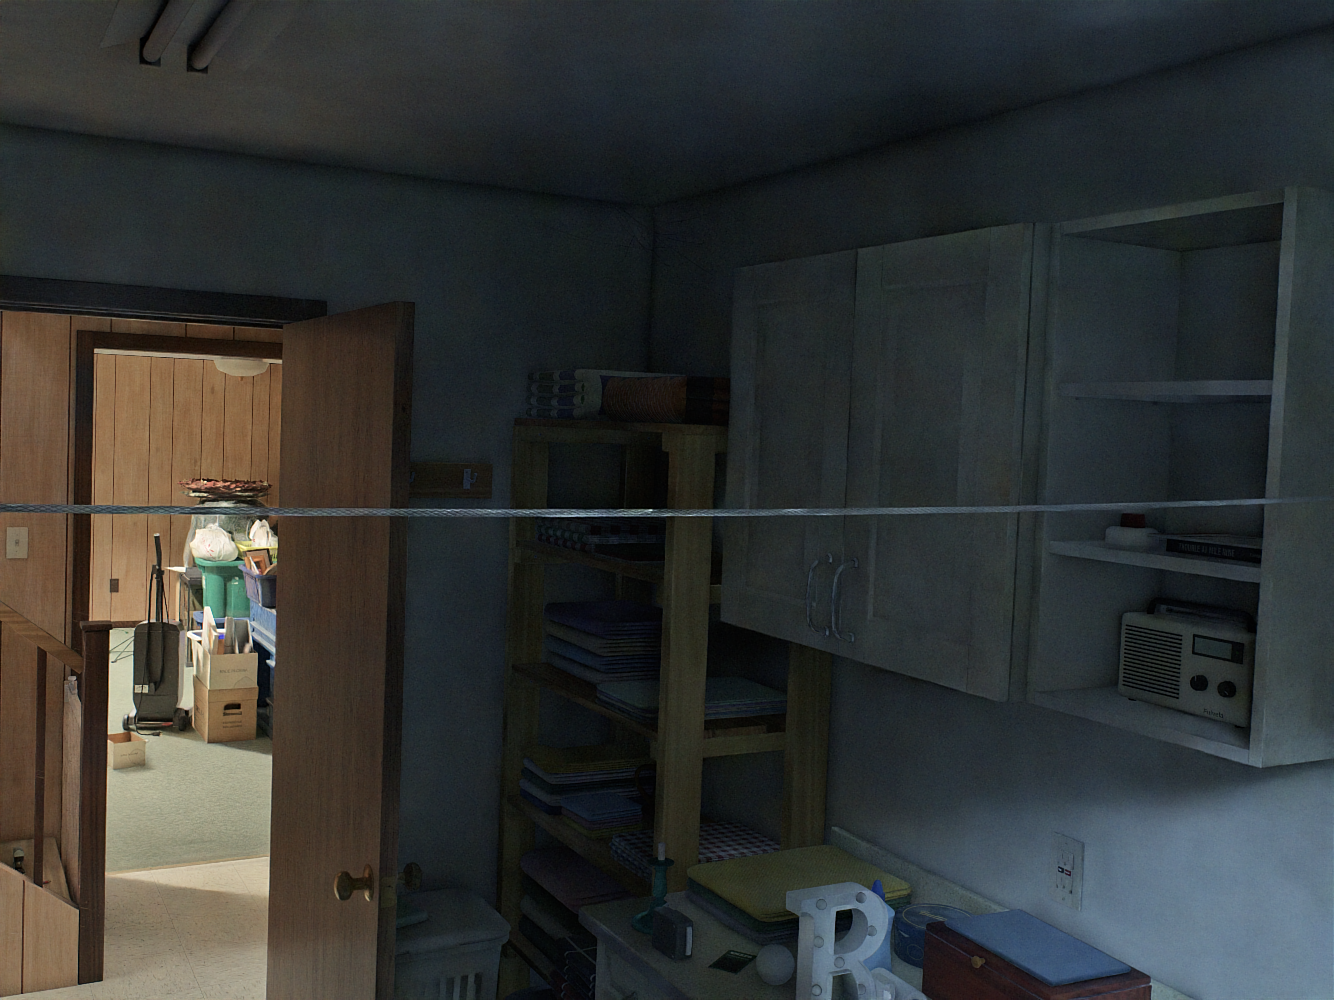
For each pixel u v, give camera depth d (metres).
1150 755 2.087
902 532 2.130
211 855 5.394
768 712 2.904
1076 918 2.219
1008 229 1.923
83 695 4.098
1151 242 1.939
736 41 2.018
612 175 3.148
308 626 2.878
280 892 3.087
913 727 2.599
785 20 1.905
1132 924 2.115
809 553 2.365
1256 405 1.902
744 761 3.146
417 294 3.290
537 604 3.412
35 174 2.870
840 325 2.283
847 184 2.811
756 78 2.226
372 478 2.457
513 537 3.374
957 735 2.485
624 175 3.142
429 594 3.354
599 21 1.945
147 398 10.768
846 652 2.257
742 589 2.558
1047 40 1.950
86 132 2.894
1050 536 1.929
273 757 3.169
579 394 3.062
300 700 2.935
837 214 2.842
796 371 2.403
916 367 2.104
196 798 6.171
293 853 2.977
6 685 4.870
